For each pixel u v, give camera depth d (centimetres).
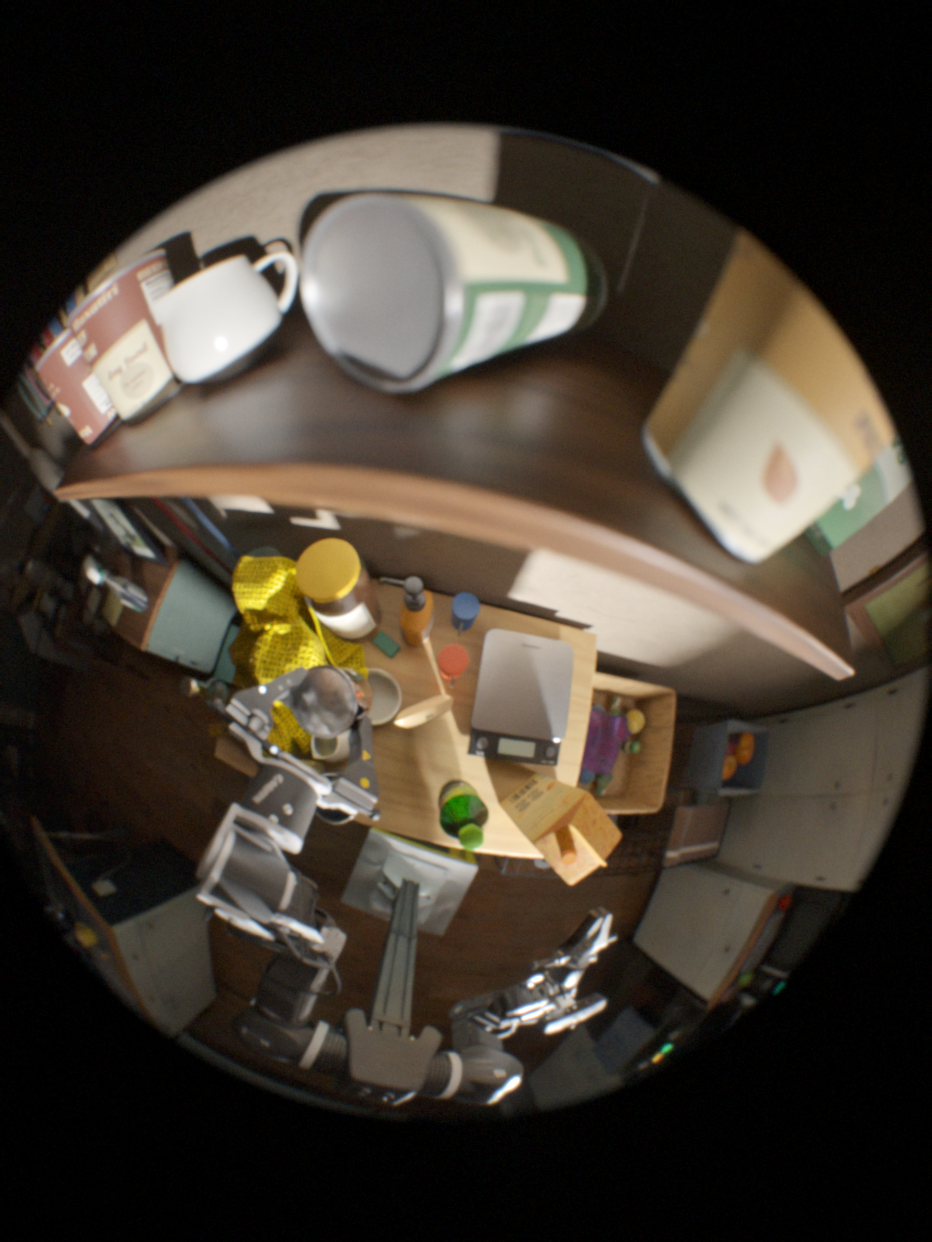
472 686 53.4
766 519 5.5
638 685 66.5
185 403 9.9
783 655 40.6
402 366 7.8
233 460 7.9
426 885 73.2
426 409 8.6
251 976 72.6
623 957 78.0
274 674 38.5
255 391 9.5
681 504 7.9
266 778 18.6
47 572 70.0
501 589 54.9
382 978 28.5
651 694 71.3
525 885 110.6
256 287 6.6
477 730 48.6
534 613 60.7
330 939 18.9
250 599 41.1
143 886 54.2
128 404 8.4
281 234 6.7
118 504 45.1
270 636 40.4
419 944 97.4
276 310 8.8
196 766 120.9
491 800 47.1
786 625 6.9
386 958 34.9
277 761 20.0
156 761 117.9
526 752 47.5
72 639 110.4
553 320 7.5
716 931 42.3
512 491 7.5
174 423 9.3
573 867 26.2
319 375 9.6
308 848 113.4
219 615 100.4
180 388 10.7
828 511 6.3
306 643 40.1
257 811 16.1
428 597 48.1
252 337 8.7
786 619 6.8
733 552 7.3
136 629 63.7
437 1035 15.1
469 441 8.1
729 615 8.1
